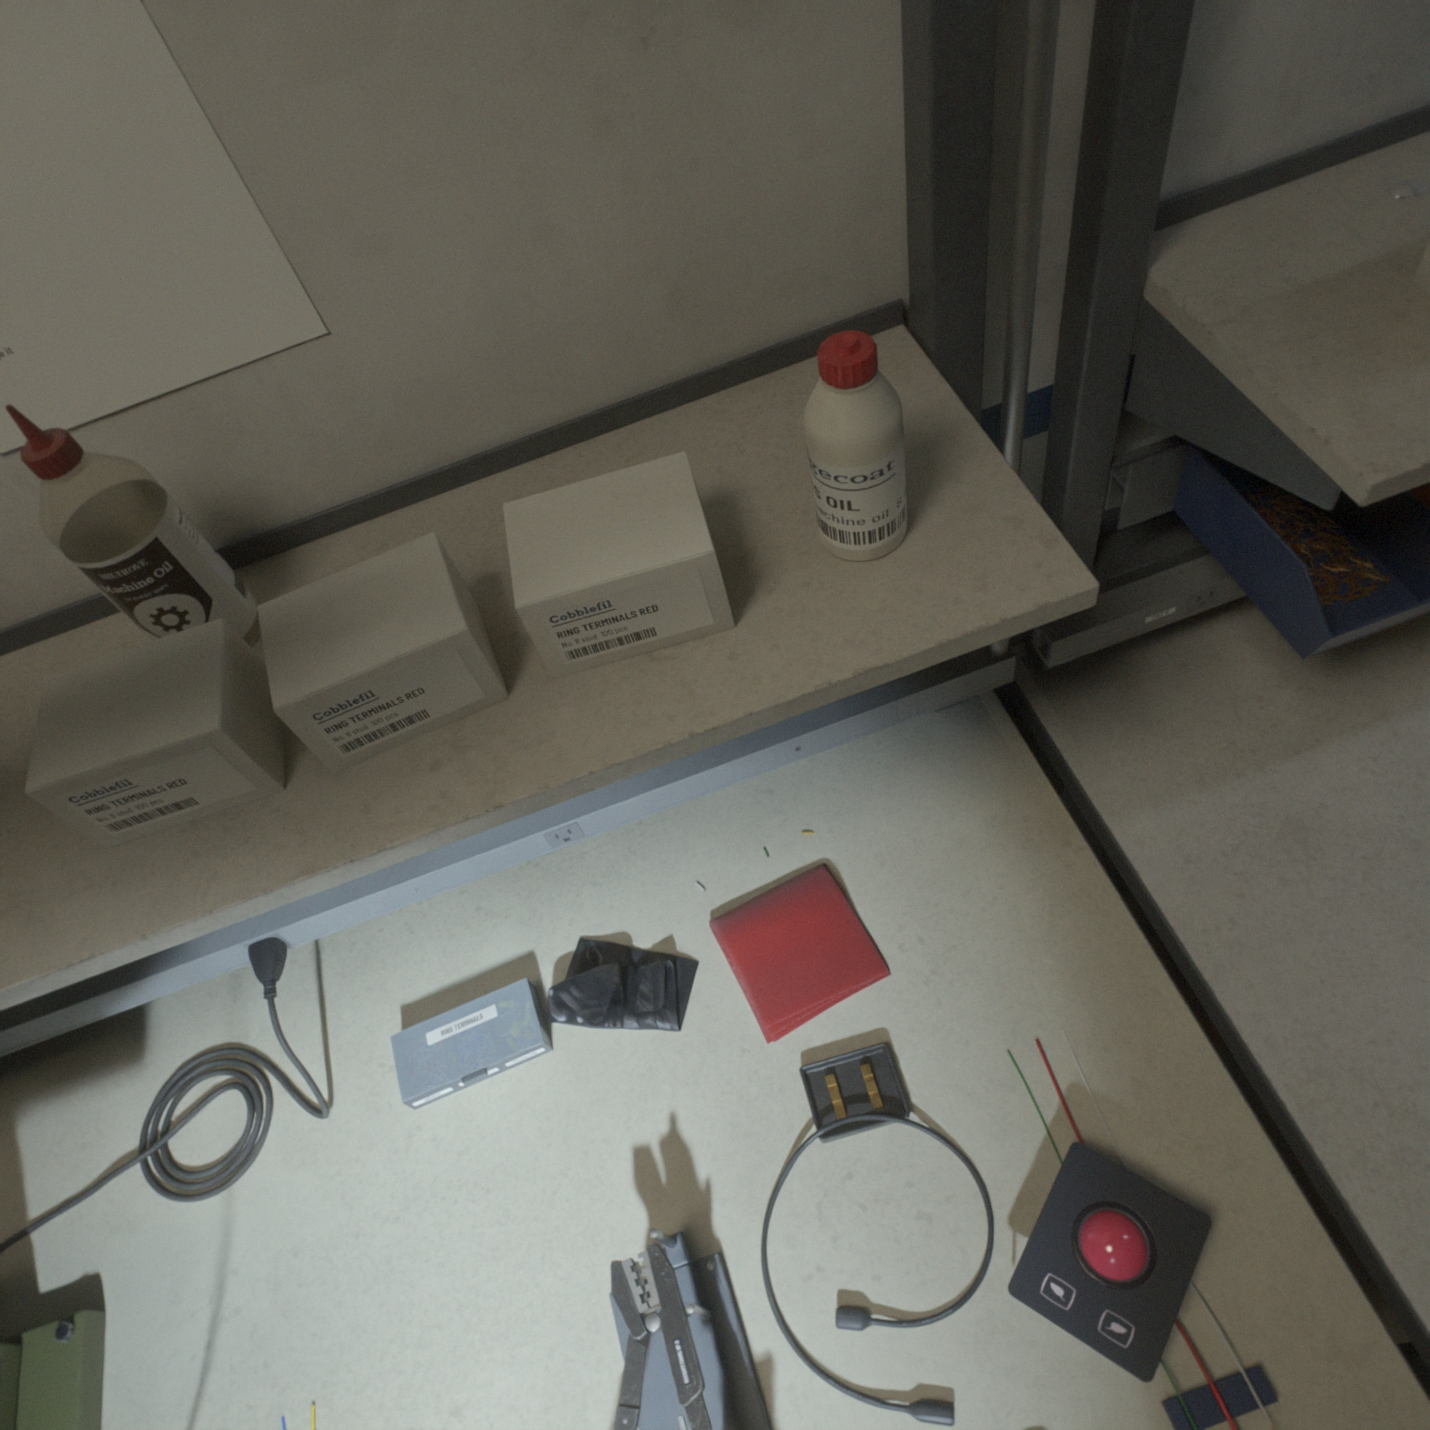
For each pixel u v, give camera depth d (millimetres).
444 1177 933
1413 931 885
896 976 952
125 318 597
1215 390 700
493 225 618
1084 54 642
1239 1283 774
